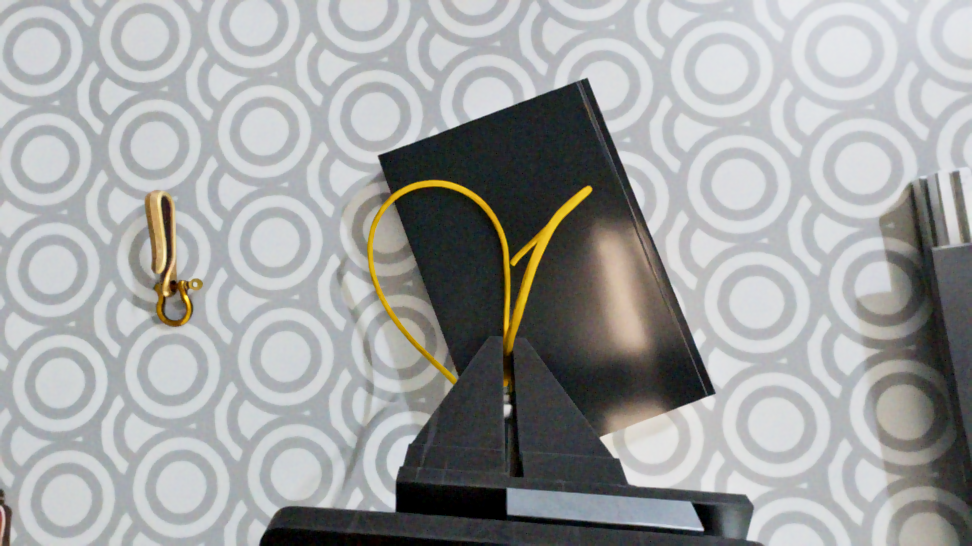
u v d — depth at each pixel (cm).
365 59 37.6
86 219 37.9
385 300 34.8
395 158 34.4
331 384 36.3
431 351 36.1
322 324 36.6
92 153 38.2
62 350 37.4
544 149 34.3
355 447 35.9
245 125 37.7
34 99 38.7
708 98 36.1
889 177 35.2
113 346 37.3
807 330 34.9
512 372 19.6
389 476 35.7
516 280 33.7
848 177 35.3
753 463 34.5
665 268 35.6
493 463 13.5
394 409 36.0
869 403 34.4
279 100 37.7
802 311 35.0
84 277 37.7
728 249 35.5
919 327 34.5
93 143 38.2
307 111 37.6
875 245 35.0
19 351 37.6
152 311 37.3
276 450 36.2
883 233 35.0
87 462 36.9
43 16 39.0
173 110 38.1
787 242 35.3
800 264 35.2
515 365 18.9
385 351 36.2
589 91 34.6
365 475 35.8
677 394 33.0
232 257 37.2
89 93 38.5
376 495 35.7
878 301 34.8
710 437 34.8
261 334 36.8
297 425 36.2
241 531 36.0
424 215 34.1
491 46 37.2
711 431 34.8
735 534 12.2
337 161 37.2
